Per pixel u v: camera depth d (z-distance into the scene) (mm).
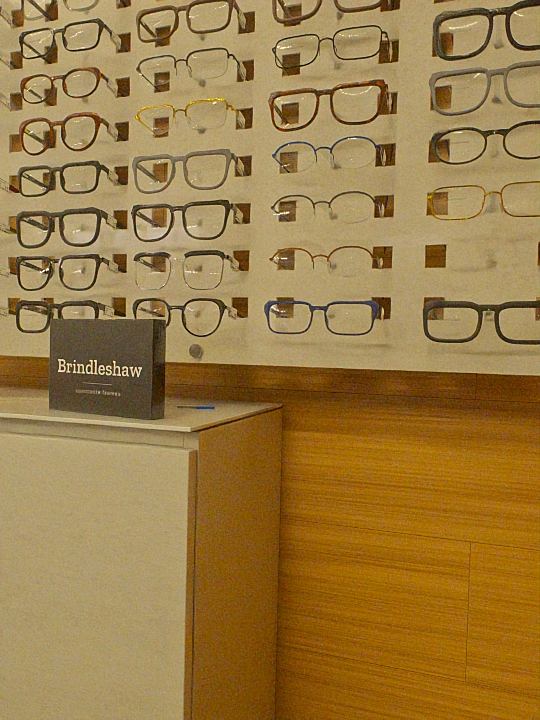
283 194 784
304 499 909
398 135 734
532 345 690
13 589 715
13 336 933
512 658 817
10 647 718
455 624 841
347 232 757
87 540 679
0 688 724
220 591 720
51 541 695
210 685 702
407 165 731
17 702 716
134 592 660
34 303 843
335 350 766
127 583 663
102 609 674
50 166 903
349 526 887
